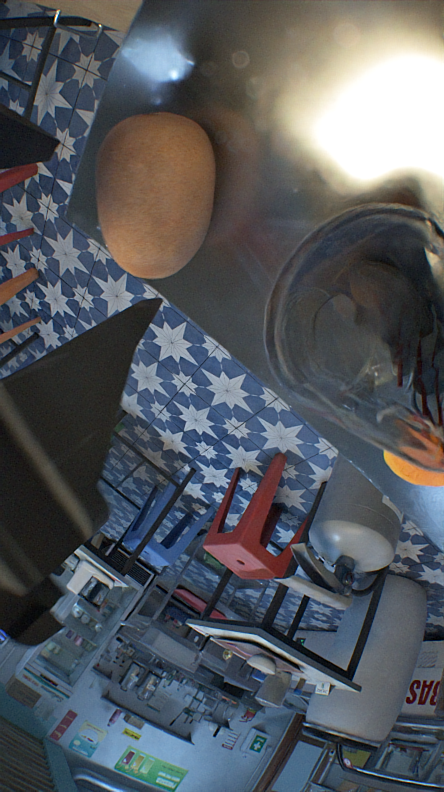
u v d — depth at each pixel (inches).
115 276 55.40
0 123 3.40
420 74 3.01
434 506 7.76
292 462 63.77
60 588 2.77
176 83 4.59
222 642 57.09
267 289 6.51
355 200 4.71
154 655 145.65
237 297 6.94
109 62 31.81
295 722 172.38
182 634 178.22
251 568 58.62
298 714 175.78
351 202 4.76
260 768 154.31
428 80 3.01
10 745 95.03
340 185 4.67
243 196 5.52
